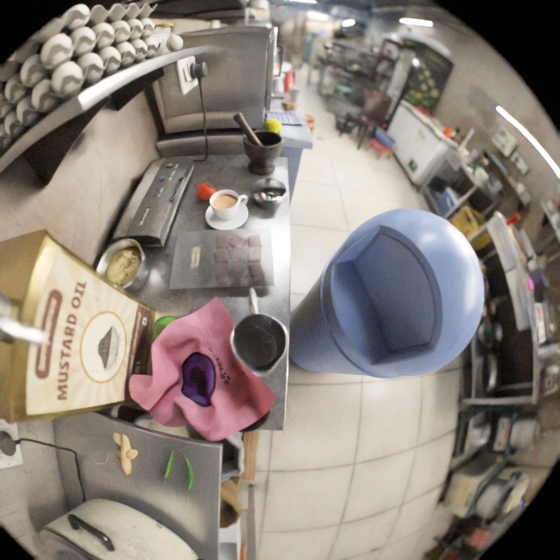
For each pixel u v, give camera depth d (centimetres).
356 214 161.9
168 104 51.6
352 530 71.3
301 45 335.9
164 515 23.1
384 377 46.7
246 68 39.8
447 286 24.8
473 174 97.0
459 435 88.6
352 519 76.3
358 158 197.9
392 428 102.6
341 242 150.1
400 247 32.7
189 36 24.9
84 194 38.8
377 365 39.8
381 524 69.8
